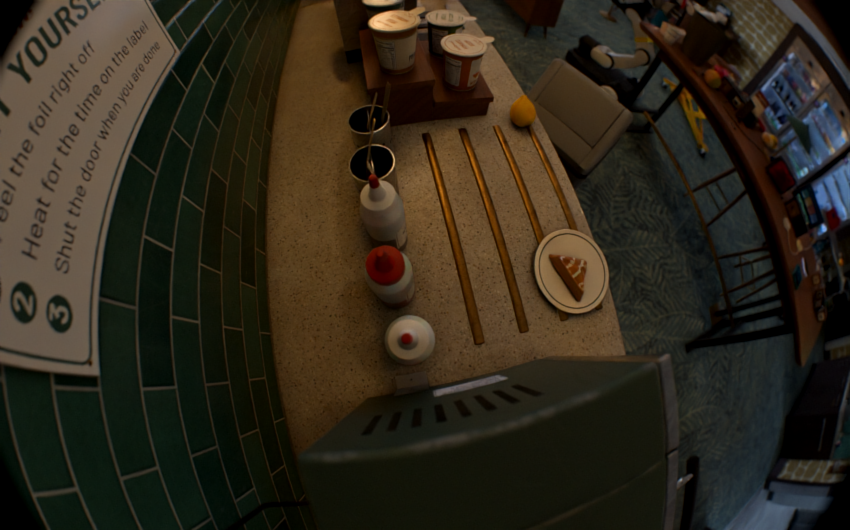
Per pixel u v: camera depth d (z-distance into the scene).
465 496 0.146
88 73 0.083
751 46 1.483
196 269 0.284
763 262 1.473
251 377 0.355
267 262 0.491
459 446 0.157
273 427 0.367
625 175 1.633
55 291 0.080
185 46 0.229
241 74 0.416
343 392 0.430
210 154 0.331
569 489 0.144
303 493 0.366
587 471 0.148
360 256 0.495
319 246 0.500
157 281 0.211
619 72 1.773
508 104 0.606
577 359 0.310
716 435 1.087
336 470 0.150
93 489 0.053
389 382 0.436
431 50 0.563
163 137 0.223
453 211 0.521
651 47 1.256
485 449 0.156
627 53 2.180
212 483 0.192
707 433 1.104
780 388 1.093
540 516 0.139
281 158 0.558
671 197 1.602
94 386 0.102
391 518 0.140
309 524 0.332
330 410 0.420
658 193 1.605
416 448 0.157
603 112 0.754
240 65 0.407
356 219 0.515
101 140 0.125
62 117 0.069
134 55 0.137
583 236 0.496
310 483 0.146
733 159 0.760
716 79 0.701
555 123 0.860
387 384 0.435
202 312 0.281
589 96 0.760
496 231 0.507
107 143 0.133
